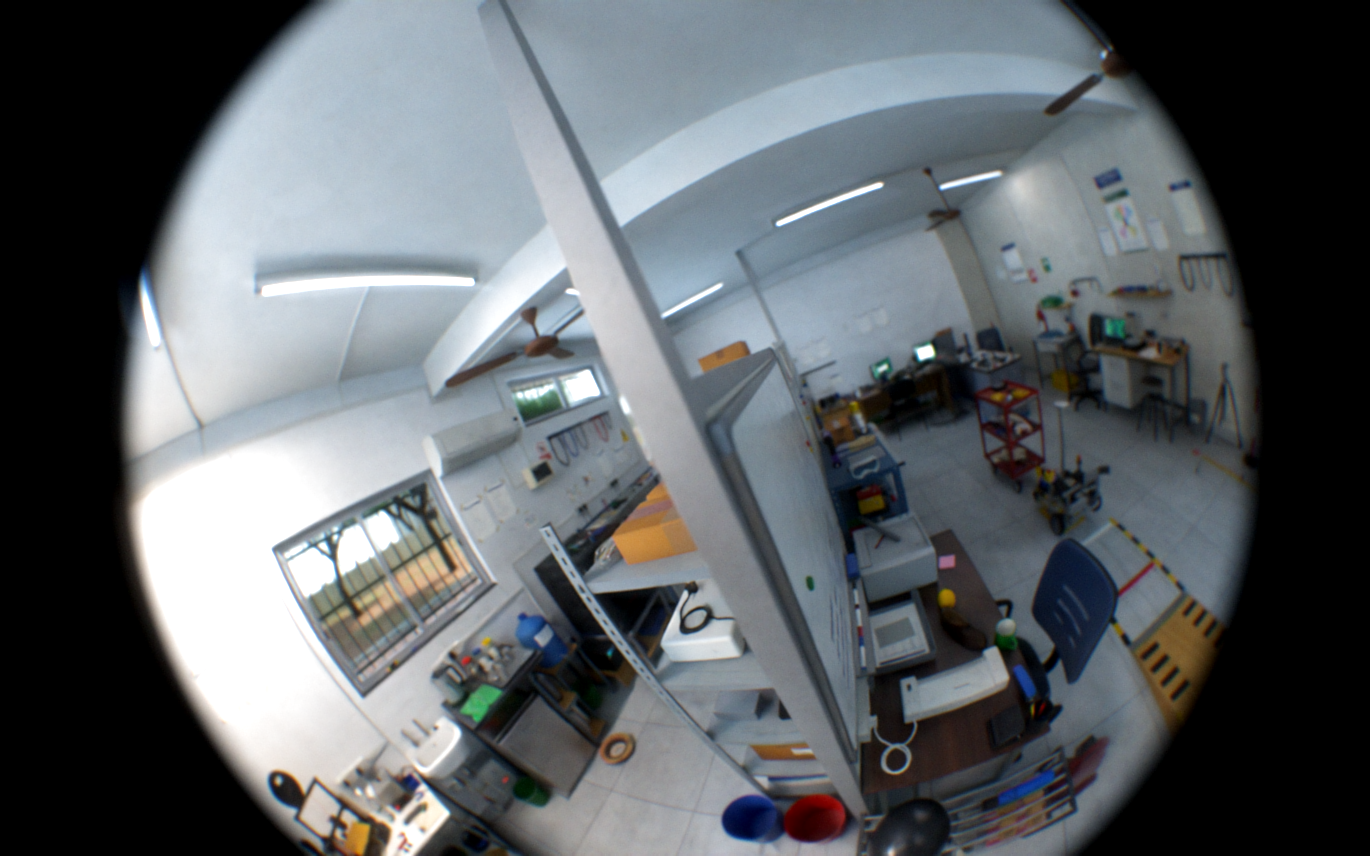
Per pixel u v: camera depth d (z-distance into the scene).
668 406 0.319
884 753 0.557
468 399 2.382
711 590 0.948
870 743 0.621
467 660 1.469
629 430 4.506
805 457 1.041
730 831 0.696
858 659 0.756
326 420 1.210
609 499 3.632
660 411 0.323
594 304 0.313
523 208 1.192
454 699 1.175
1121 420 1.347
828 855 0.488
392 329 1.366
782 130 0.992
